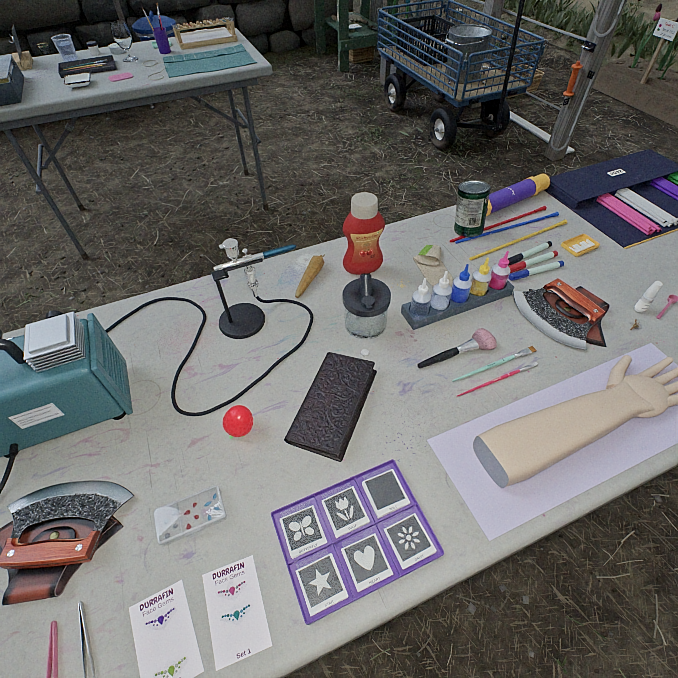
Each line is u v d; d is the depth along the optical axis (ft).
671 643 3.650
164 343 2.753
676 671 3.529
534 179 3.637
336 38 13.949
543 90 11.259
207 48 6.514
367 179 8.573
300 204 8.046
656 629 3.705
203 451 2.267
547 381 2.509
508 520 2.007
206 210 7.979
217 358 2.666
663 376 2.432
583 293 2.882
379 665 3.592
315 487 2.131
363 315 2.553
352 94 11.334
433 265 3.180
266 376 2.571
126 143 9.779
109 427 2.370
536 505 2.049
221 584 1.862
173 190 8.449
